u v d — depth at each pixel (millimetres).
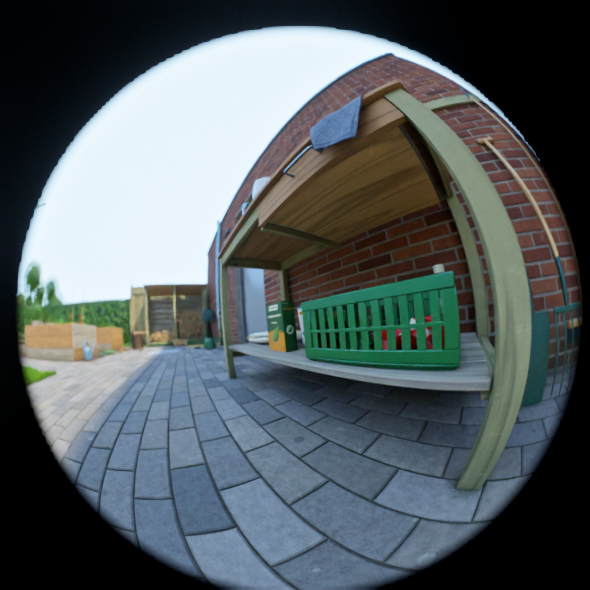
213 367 1452
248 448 388
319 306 461
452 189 419
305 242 1123
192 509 136
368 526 114
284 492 230
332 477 265
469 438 212
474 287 434
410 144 238
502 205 86
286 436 452
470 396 381
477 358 221
